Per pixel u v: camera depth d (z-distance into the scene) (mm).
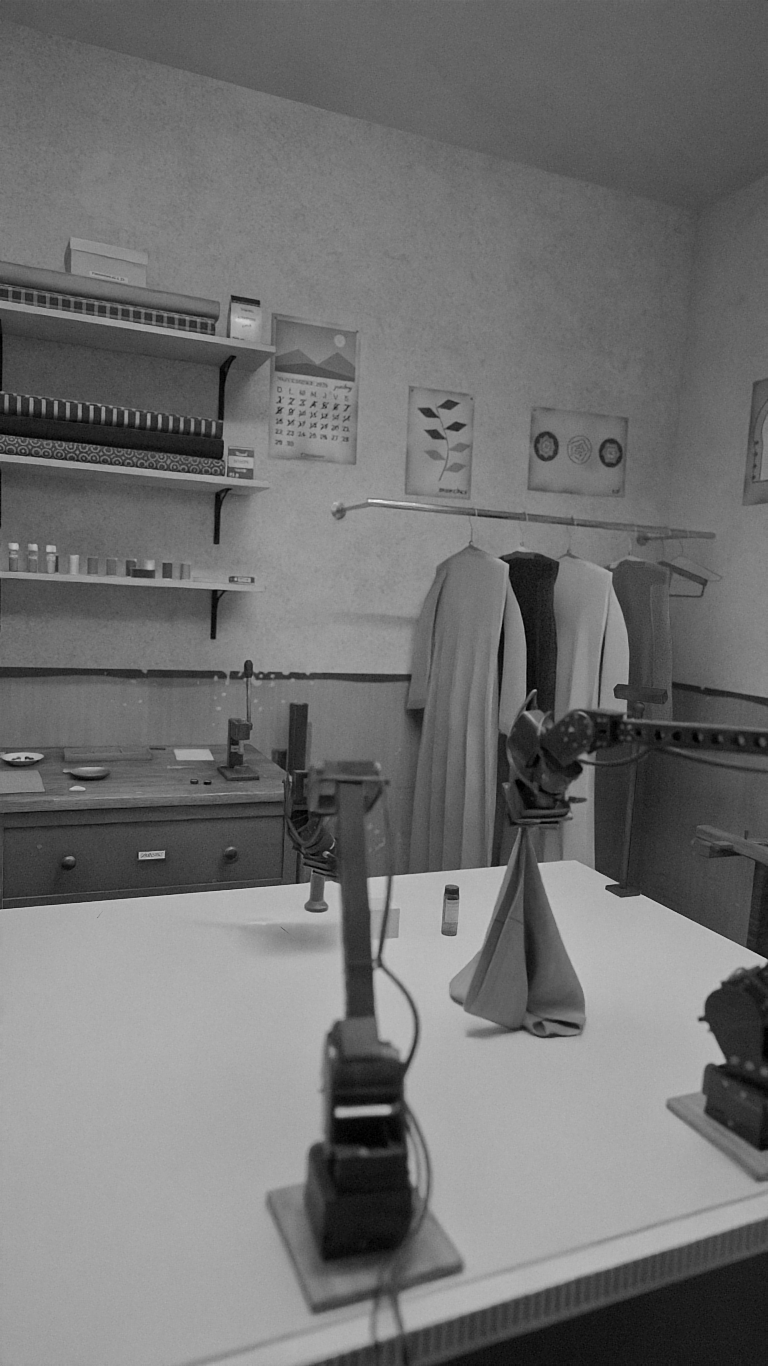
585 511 3221
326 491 2838
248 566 2771
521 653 2433
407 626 3006
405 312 2865
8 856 2005
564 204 3035
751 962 1715
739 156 2824
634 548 3324
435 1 2168
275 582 2810
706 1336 1397
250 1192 987
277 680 2853
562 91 2520
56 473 2431
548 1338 1376
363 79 2517
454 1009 1450
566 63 2388
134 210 2518
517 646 2444
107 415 2341
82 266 2290
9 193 2394
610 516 3265
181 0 2218
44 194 2426
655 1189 1031
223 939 1681
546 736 1291
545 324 3064
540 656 2563
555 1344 1365
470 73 2458
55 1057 1239
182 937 1680
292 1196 965
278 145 2648
